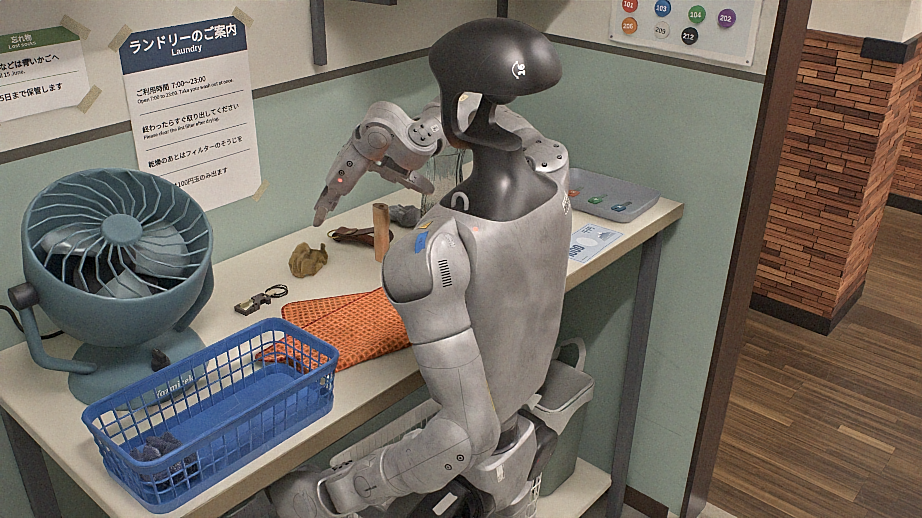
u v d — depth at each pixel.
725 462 2.174
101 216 1.041
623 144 1.674
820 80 2.467
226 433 0.947
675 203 1.580
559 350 1.896
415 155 1.059
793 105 2.551
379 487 0.901
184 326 1.082
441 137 1.085
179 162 1.228
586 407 1.837
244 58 1.257
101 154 1.130
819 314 2.735
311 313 1.189
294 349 1.025
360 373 1.063
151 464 0.788
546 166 1.013
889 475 2.134
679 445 1.853
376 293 1.239
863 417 2.352
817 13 2.412
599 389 1.960
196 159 1.249
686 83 1.533
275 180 1.386
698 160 1.573
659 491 1.944
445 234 0.833
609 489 1.936
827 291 2.687
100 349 1.038
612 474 1.911
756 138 1.475
